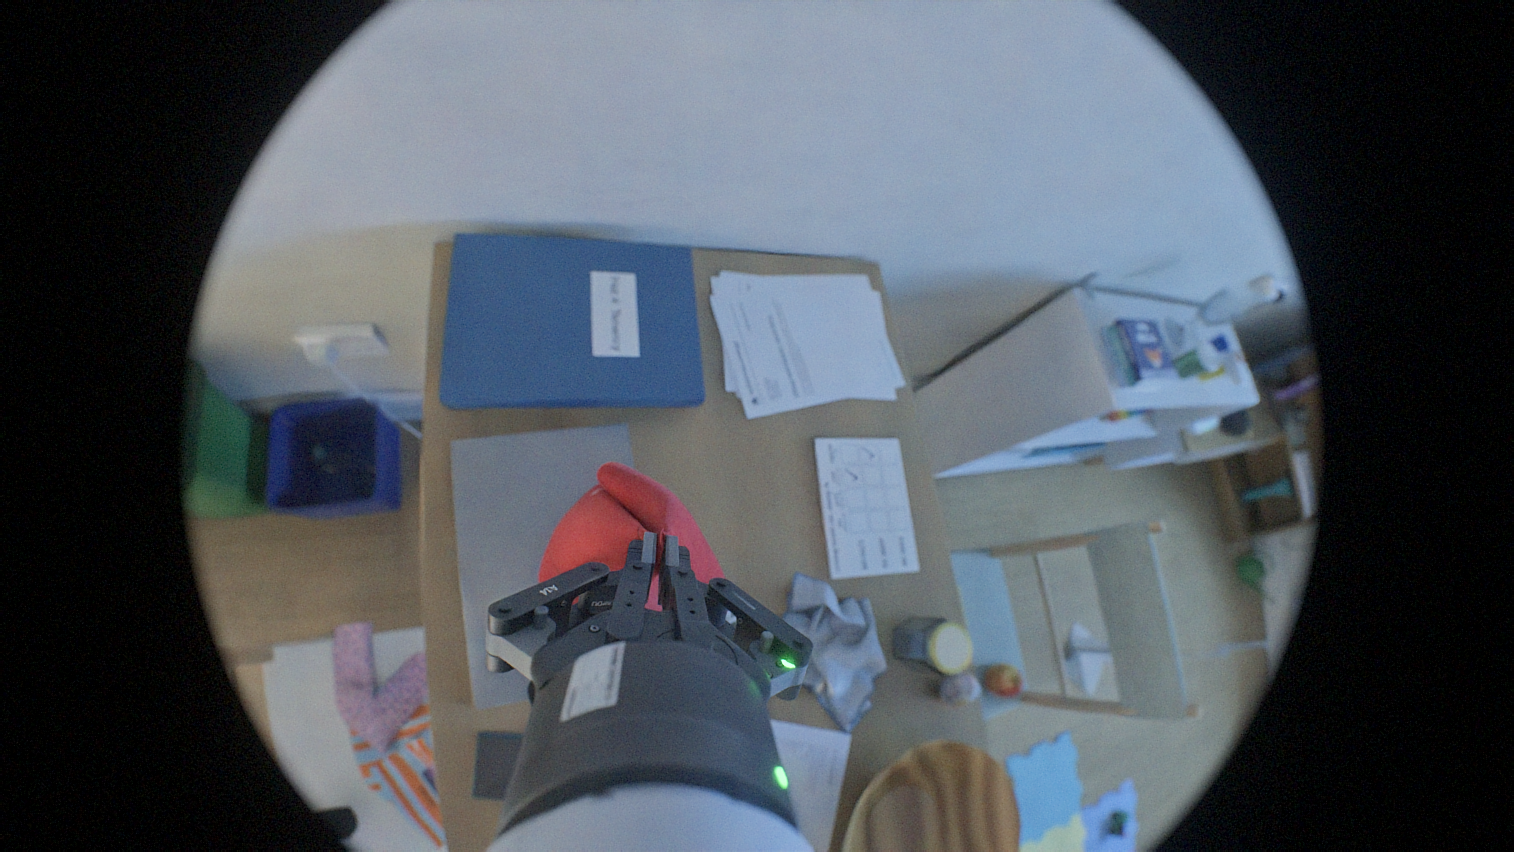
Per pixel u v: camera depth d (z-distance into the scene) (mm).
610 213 711
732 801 96
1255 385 1600
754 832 89
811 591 683
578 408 674
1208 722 1812
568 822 84
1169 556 1980
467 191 618
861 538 737
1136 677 835
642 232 763
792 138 627
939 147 670
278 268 657
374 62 414
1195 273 1126
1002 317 1259
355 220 616
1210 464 2238
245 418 967
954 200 788
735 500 703
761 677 173
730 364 759
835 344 827
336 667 712
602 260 698
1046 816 1464
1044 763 1517
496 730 537
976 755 619
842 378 811
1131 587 853
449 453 609
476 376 601
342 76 414
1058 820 1472
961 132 645
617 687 121
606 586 214
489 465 598
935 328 1271
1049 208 831
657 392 666
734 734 115
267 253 620
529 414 653
